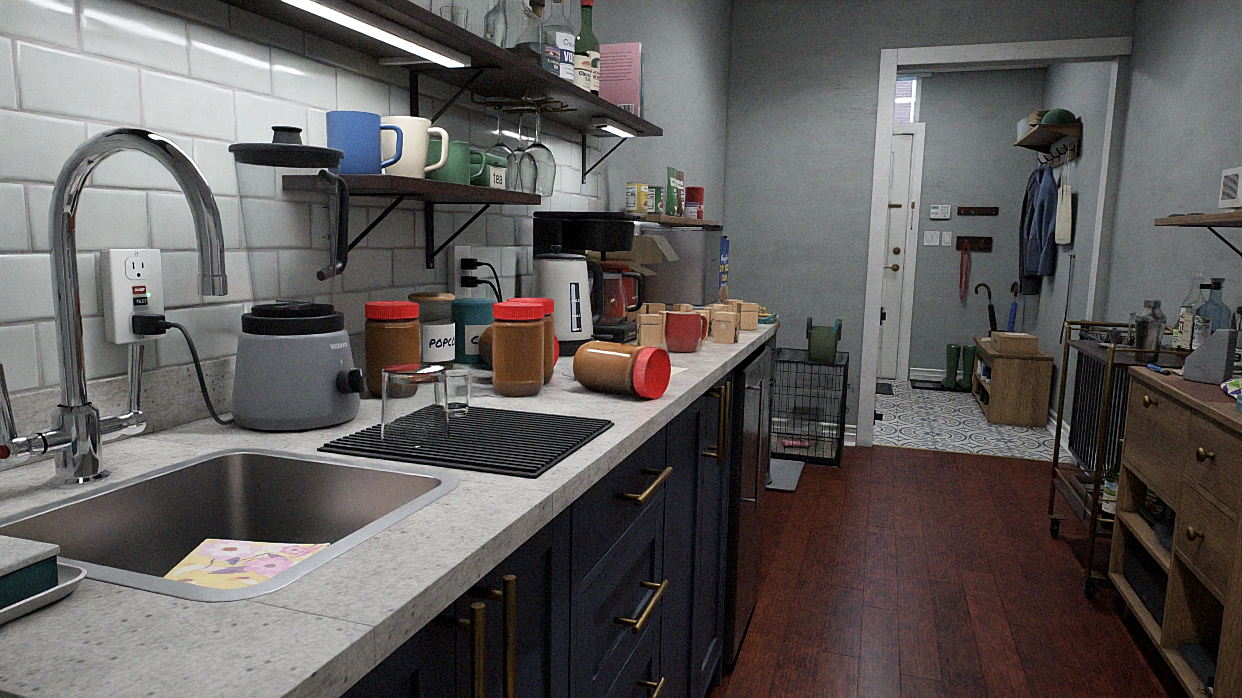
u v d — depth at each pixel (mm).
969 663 2198
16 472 848
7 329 856
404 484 871
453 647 694
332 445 953
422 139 1337
